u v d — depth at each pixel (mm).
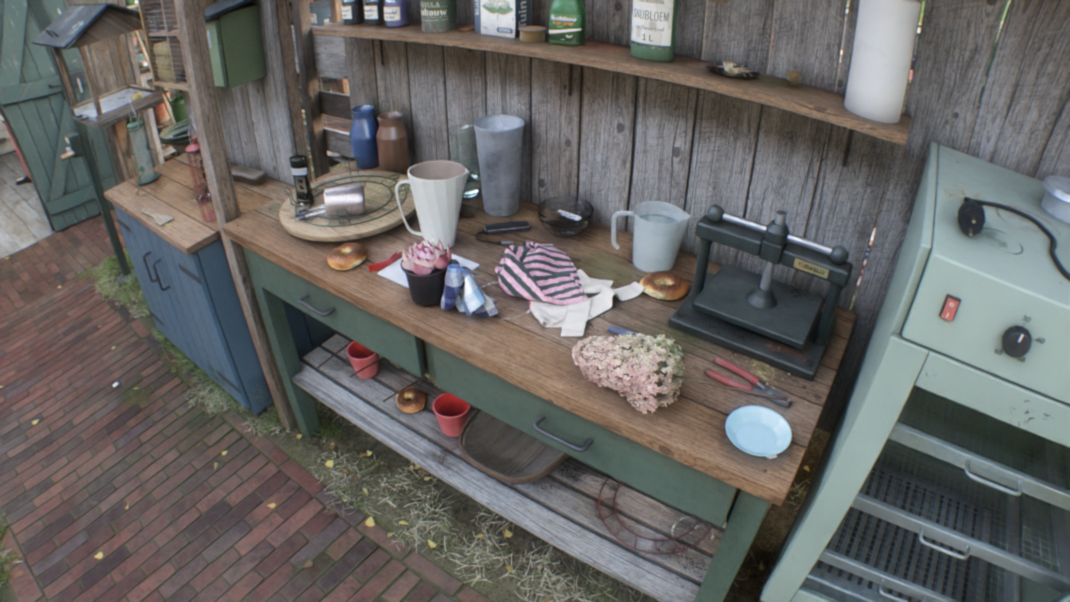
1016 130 908
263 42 1756
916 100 1010
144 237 2020
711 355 1194
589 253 1503
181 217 1874
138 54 4470
